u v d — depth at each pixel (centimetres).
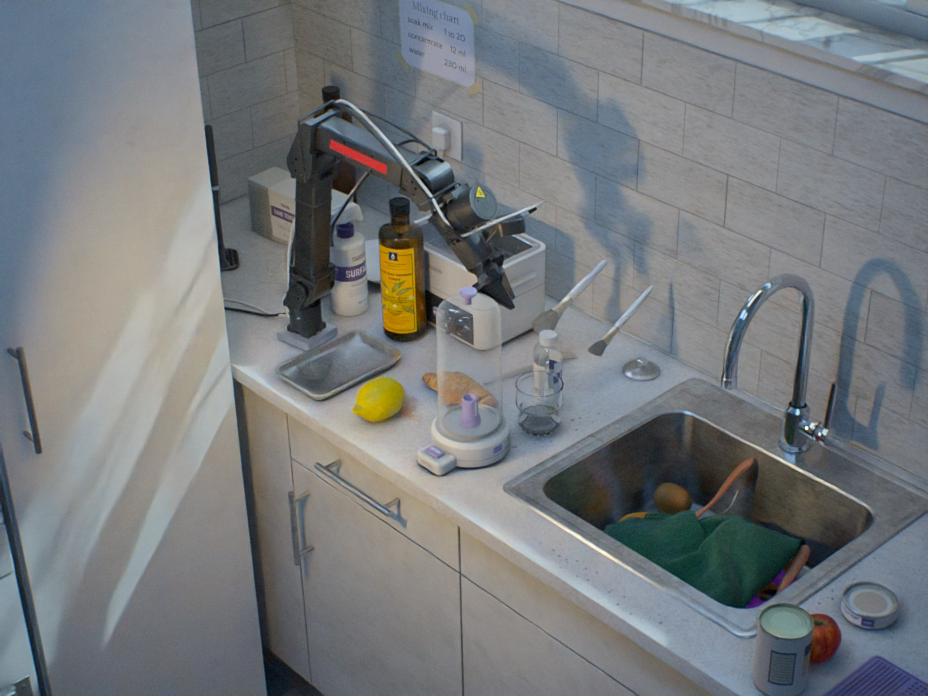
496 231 272.0
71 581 287.9
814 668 228.6
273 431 306.6
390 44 328.7
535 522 258.3
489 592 270.6
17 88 243.2
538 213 313.6
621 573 247.2
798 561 264.8
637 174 289.1
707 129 272.4
